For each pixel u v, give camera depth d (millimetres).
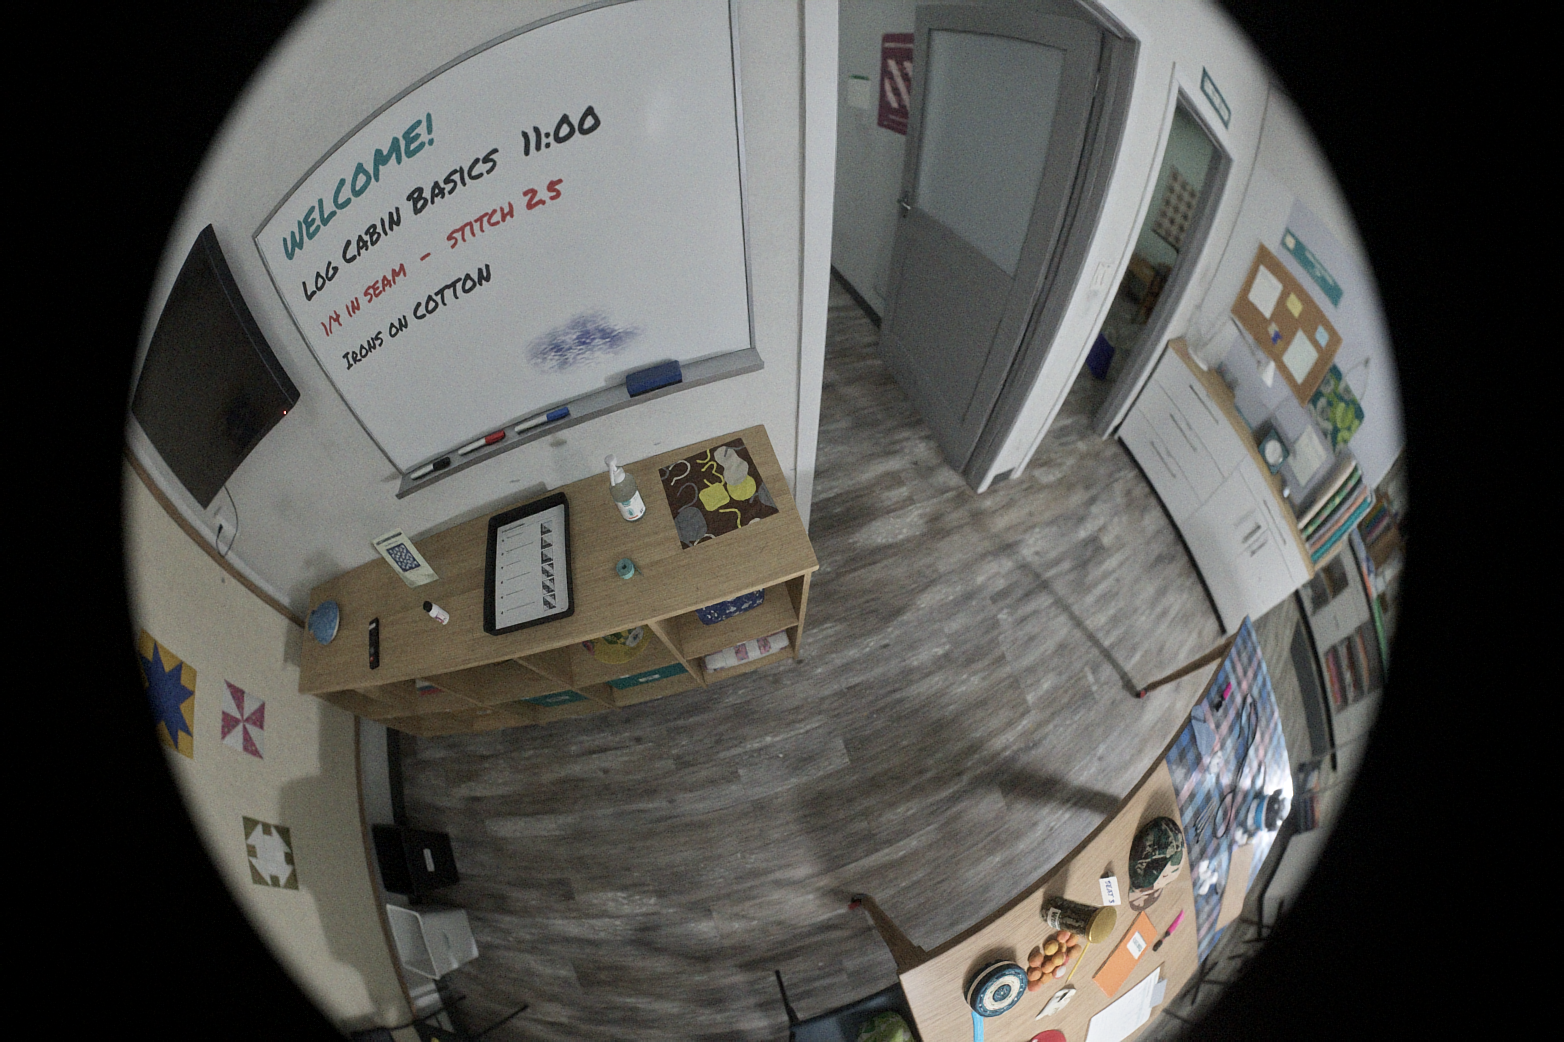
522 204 475
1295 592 1164
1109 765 1124
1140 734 1155
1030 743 1268
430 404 658
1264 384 920
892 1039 379
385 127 240
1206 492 1380
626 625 812
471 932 789
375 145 250
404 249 414
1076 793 1099
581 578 870
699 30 349
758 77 445
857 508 1915
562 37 288
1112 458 2041
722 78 426
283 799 373
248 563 562
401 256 419
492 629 790
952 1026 317
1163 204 2340
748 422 1077
